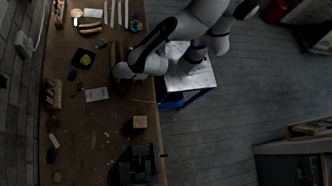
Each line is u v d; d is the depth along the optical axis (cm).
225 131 200.1
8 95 56.2
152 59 63.4
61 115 83.6
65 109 85.0
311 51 268.3
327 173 112.5
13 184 52.1
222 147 193.2
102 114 89.0
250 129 209.8
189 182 172.6
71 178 76.5
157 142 91.9
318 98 265.4
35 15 78.7
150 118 94.8
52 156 75.5
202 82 116.5
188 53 102.2
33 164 70.6
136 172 72.6
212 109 204.4
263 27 277.6
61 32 96.3
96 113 88.4
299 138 157.0
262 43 263.7
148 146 79.5
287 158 154.0
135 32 108.9
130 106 93.9
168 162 173.4
